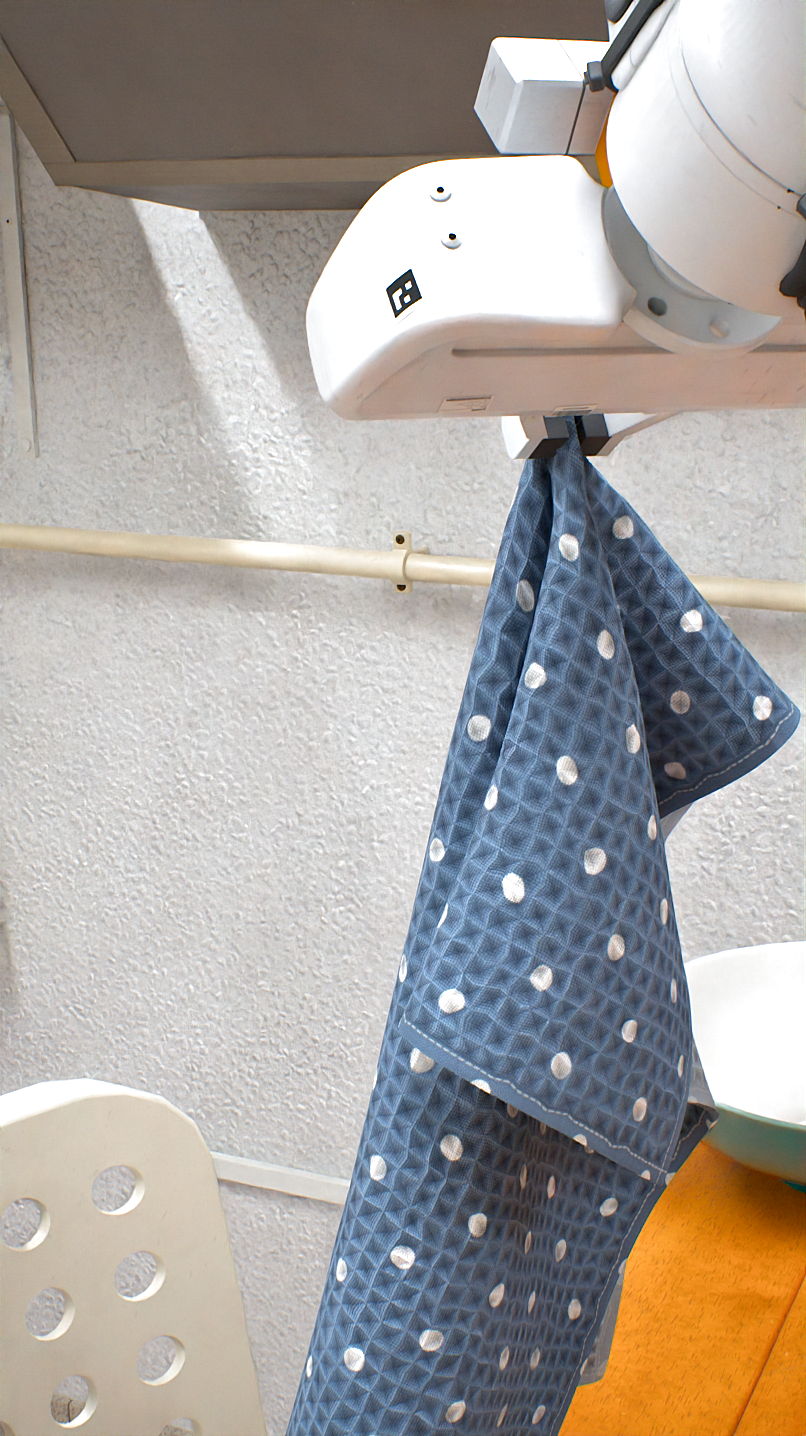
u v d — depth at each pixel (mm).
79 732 1800
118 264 1654
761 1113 1155
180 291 1636
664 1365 953
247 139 1328
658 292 558
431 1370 696
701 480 1496
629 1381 941
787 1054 1198
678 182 496
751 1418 912
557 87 571
